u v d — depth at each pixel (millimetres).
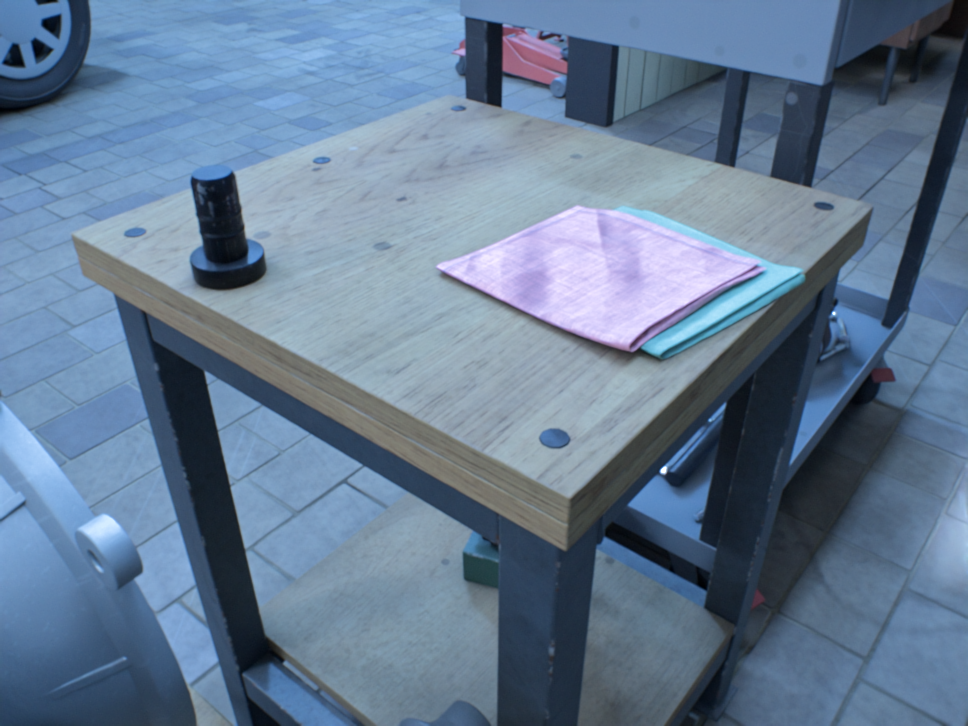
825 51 655
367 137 777
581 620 492
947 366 1569
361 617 898
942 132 1242
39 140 2559
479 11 845
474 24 859
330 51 3395
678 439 519
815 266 582
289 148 2490
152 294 571
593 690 826
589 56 2568
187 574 1153
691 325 498
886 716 976
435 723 478
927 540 1210
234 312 521
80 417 1437
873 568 1163
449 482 444
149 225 624
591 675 840
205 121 2695
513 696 522
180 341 603
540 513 407
